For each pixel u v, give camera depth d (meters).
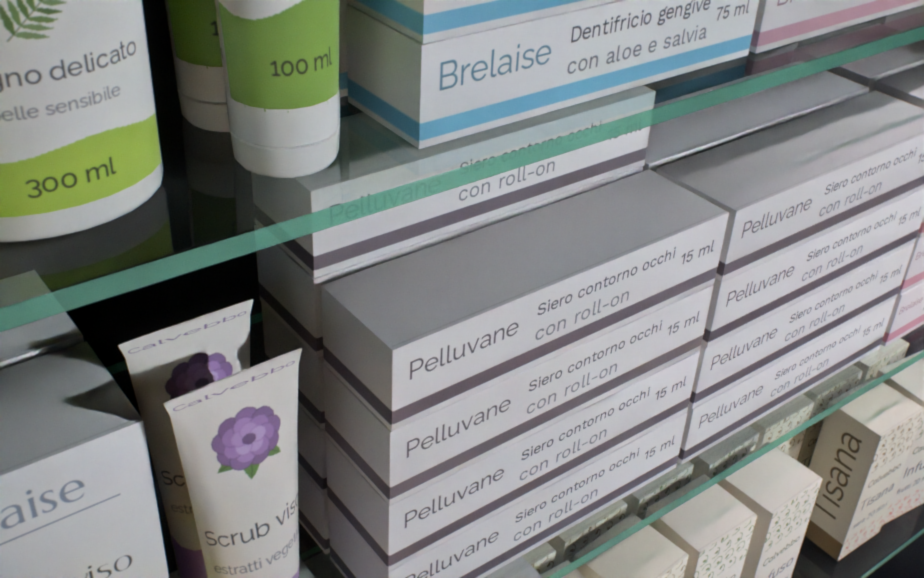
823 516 0.869
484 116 0.370
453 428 0.446
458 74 0.354
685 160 0.549
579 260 0.459
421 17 0.334
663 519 0.710
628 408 0.530
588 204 0.503
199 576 0.467
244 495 0.403
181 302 0.663
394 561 0.465
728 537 0.704
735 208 0.506
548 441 0.497
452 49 0.347
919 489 0.913
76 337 0.426
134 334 0.652
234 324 0.426
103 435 0.377
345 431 0.458
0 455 0.365
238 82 0.321
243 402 0.391
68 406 0.389
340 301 0.424
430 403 0.427
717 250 0.512
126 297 0.635
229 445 0.392
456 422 0.445
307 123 0.327
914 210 0.633
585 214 0.494
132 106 0.298
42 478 0.368
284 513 0.422
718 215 0.500
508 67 0.366
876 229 0.612
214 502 0.399
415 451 0.437
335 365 0.446
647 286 0.488
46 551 0.385
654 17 0.402
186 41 0.346
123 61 0.289
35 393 0.394
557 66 0.382
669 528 0.706
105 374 0.405
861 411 0.818
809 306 0.604
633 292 0.483
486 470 0.476
